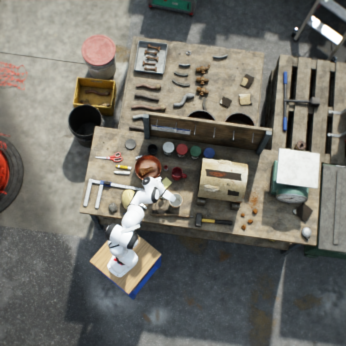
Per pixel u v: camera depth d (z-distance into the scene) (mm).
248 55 4963
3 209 4930
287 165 3929
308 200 4155
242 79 4894
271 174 4205
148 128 4027
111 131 4266
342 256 4614
